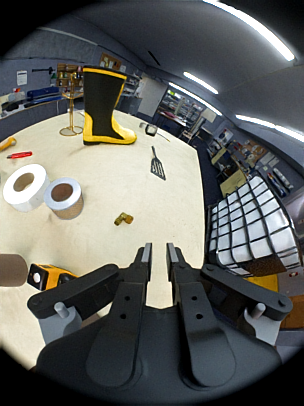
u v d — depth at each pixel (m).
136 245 0.282
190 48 0.549
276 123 0.920
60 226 0.216
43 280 0.091
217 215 1.429
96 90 0.214
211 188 2.529
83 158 0.367
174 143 0.867
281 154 1.228
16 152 0.217
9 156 0.184
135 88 2.843
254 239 0.677
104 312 0.151
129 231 0.297
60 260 0.175
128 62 1.463
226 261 0.901
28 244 0.147
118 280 0.053
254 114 1.427
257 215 0.788
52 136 0.354
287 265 0.476
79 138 0.422
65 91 0.898
